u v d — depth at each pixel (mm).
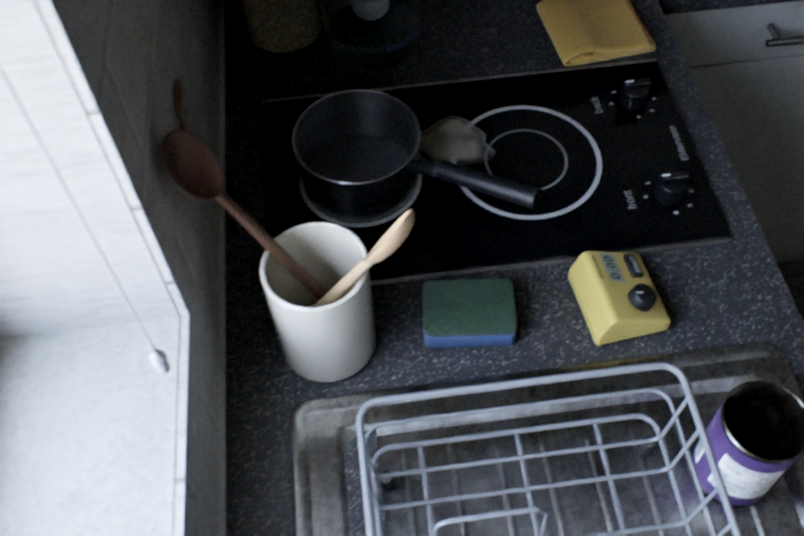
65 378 728
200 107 951
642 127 1064
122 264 690
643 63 1129
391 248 696
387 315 922
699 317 912
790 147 1599
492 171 1027
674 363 878
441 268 948
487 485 816
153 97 723
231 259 968
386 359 891
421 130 1068
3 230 639
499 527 792
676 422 772
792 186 1700
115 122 596
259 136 1076
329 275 886
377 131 1050
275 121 1082
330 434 842
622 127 1064
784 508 797
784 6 1318
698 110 1087
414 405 858
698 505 800
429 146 1051
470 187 905
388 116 1023
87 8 560
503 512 699
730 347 887
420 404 858
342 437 840
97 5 585
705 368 875
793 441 758
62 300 719
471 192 1009
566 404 858
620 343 896
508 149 1047
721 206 997
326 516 795
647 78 1063
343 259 855
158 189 702
